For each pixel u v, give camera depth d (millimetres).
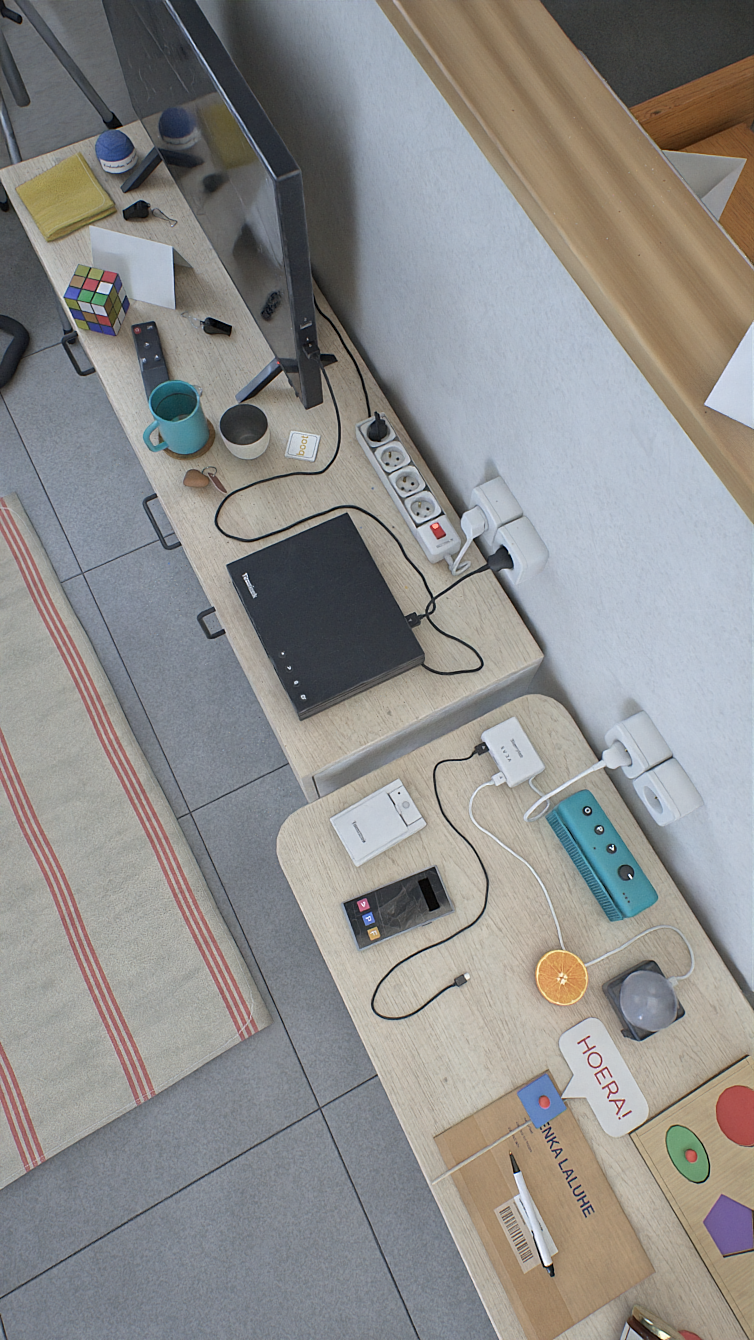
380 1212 1513
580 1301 1080
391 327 1336
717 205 1084
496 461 1189
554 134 818
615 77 2396
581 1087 1155
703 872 1174
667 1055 1173
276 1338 1456
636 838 1267
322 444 1439
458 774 1297
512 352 1002
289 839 1265
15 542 1922
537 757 1275
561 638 1263
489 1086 1160
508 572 1213
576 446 961
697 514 806
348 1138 1550
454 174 945
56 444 2016
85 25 2010
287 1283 1481
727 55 2420
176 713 1805
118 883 1683
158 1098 1570
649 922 1229
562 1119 1144
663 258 771
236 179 1150
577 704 1326
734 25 2456
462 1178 1122
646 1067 1168
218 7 1423
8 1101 1561
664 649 985
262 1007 1610
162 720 1800
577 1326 1076
